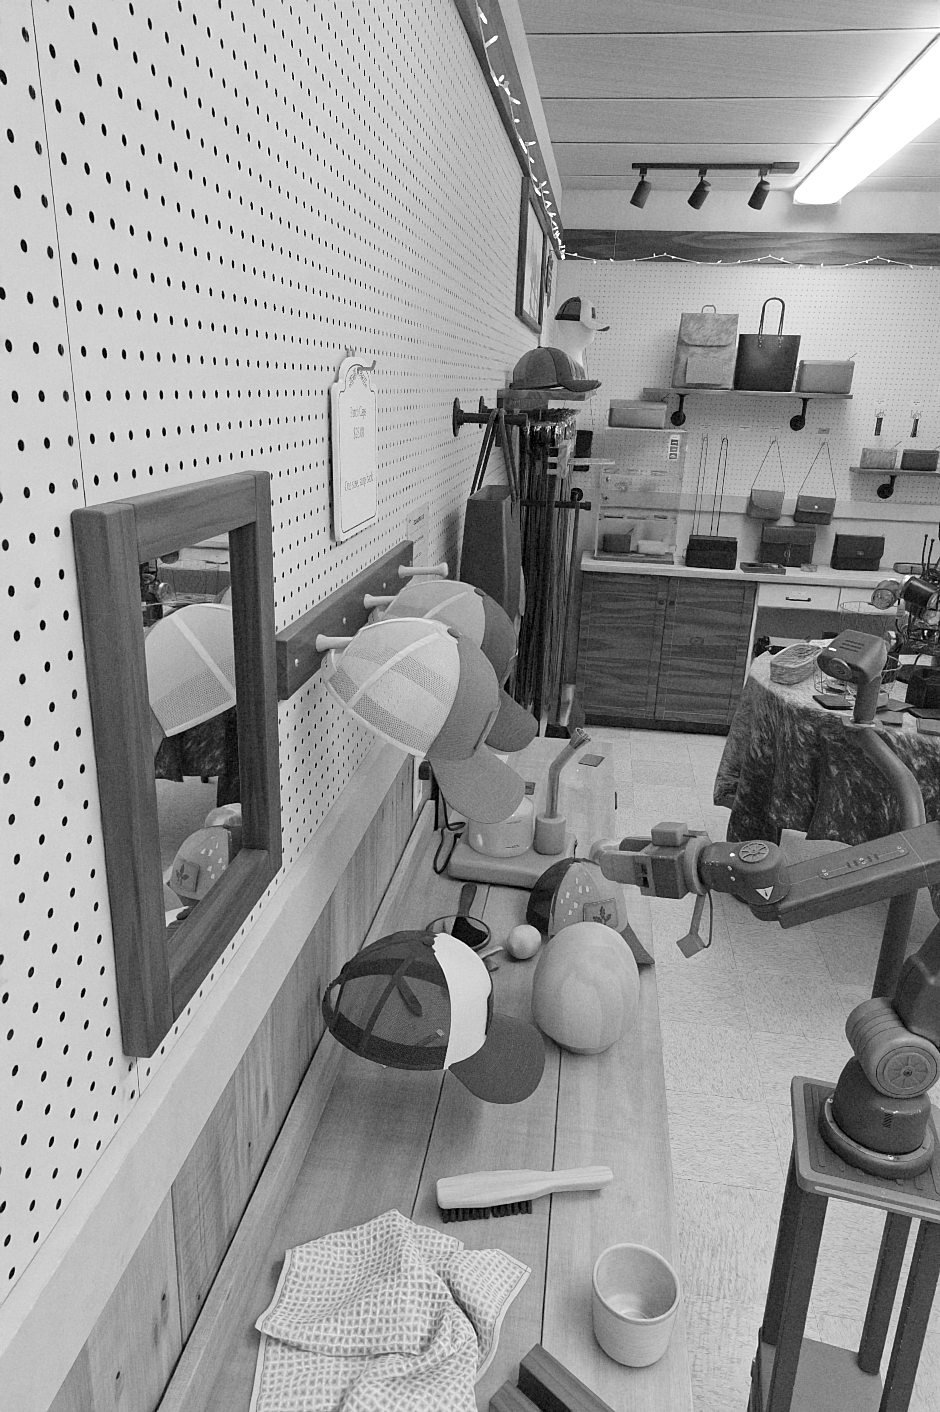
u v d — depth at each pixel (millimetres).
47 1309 597
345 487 1143
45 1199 619
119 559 597
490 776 1075
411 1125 1232
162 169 665
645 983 1543
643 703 5225
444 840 1985
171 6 663
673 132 3718
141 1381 802
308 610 1079
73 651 595
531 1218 1105
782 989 3065
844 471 5096
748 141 3817
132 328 639
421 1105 1266
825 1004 3000
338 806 1251
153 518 638
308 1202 1114
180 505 677
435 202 1629
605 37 2745
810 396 4772
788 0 2456
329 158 1033
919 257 4723
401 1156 1183
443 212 1709
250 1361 938
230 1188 975
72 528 584
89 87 570
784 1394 1291
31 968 587
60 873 601
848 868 1100
